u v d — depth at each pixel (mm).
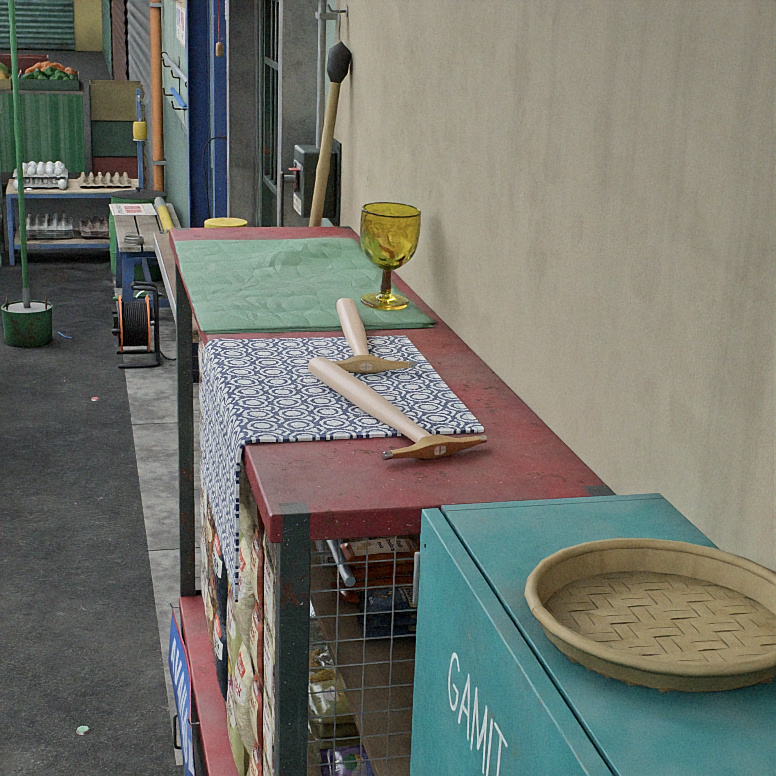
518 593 1035
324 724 2147
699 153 1140
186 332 2577
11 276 7255
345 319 1848
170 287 3328
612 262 1335
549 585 1027
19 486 4463
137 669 3361
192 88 5255
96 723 3122
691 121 1152
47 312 6012
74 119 9413
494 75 1687
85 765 2960
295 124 2875
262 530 1711
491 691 1001
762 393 1049
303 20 2812
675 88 1180
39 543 4045
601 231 1360
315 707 2186
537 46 1527
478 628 1029
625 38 1283
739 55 1065
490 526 1155
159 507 4335
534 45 1537
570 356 1460
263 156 3856
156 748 3033
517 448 1458
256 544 1755
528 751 920
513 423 1536
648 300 1253
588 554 1063
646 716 872
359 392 1543
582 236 1412
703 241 1138
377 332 1885
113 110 9641
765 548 1053
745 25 1054
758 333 1051
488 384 1673
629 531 1155
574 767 832
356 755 2079
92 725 3113
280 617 1297
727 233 1096
